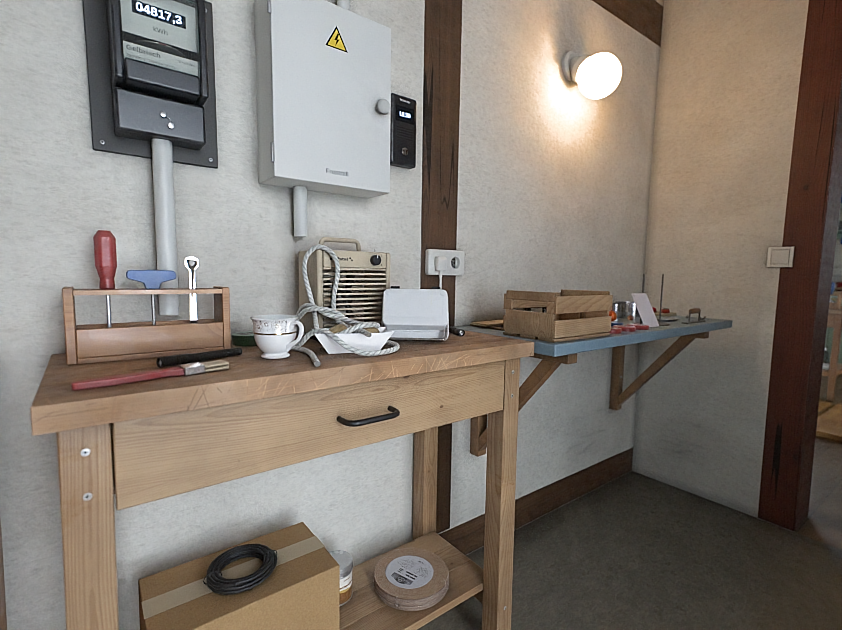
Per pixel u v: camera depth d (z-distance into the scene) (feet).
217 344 2.880
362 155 3.514
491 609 3.722
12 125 2.558
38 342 2.703
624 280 6.846
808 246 5.575
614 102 6.248
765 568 5.089
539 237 5.508
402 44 4.070
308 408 2.478
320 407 2.522
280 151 3.120
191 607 2.636
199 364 2.295
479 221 4.857
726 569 5.051
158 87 2.664
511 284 5.267
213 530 3.419
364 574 3.883
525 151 5.213
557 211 5.682
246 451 2.288
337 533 4.096
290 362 2.586
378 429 2.780
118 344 2.557
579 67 5.309
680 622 4.267
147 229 2.988
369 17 3.846
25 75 2.574
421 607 3.488
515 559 5.131
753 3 5.932
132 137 2.824
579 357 6.277
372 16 3.863
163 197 2.868
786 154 5.713
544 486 6.025
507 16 4.845
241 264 3.372
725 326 5.831
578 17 5.591
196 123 2.895
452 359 3.004
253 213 3.394
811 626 4.275
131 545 3.095
